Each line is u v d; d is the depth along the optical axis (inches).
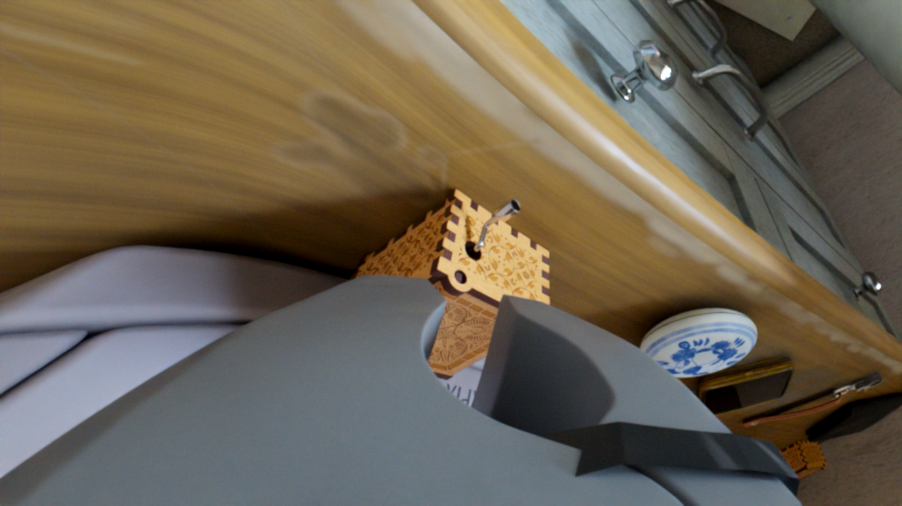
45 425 4.24
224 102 4.47
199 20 4.03
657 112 13.12
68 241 4.88
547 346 3.37
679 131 13.73
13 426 4.18
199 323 4.92
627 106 11.32
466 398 6.64
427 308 2.93
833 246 24.36
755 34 49.29
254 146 4.81
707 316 8.90
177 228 5.10
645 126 11.60
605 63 11.75
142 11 3.92
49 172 4.47
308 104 4.74
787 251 15.16
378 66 4.83
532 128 6.05
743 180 15.95
